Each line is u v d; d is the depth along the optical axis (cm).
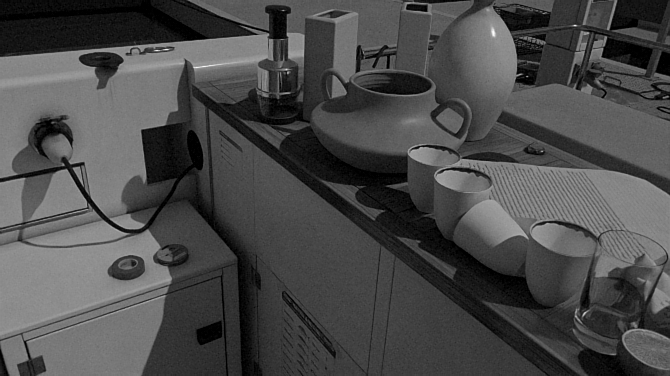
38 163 129.3
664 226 87.8
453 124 97.5
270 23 108.8
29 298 116.1
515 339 66.2
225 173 135.2
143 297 122.6
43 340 113.3
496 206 75.1
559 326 66.3
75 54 137.9
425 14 118.3
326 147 96.5
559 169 103.8
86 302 116.0
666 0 433.7
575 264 63.4
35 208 133.2
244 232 133.9
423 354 85.0
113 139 137.0
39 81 122.5
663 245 82.7
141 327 125.7
